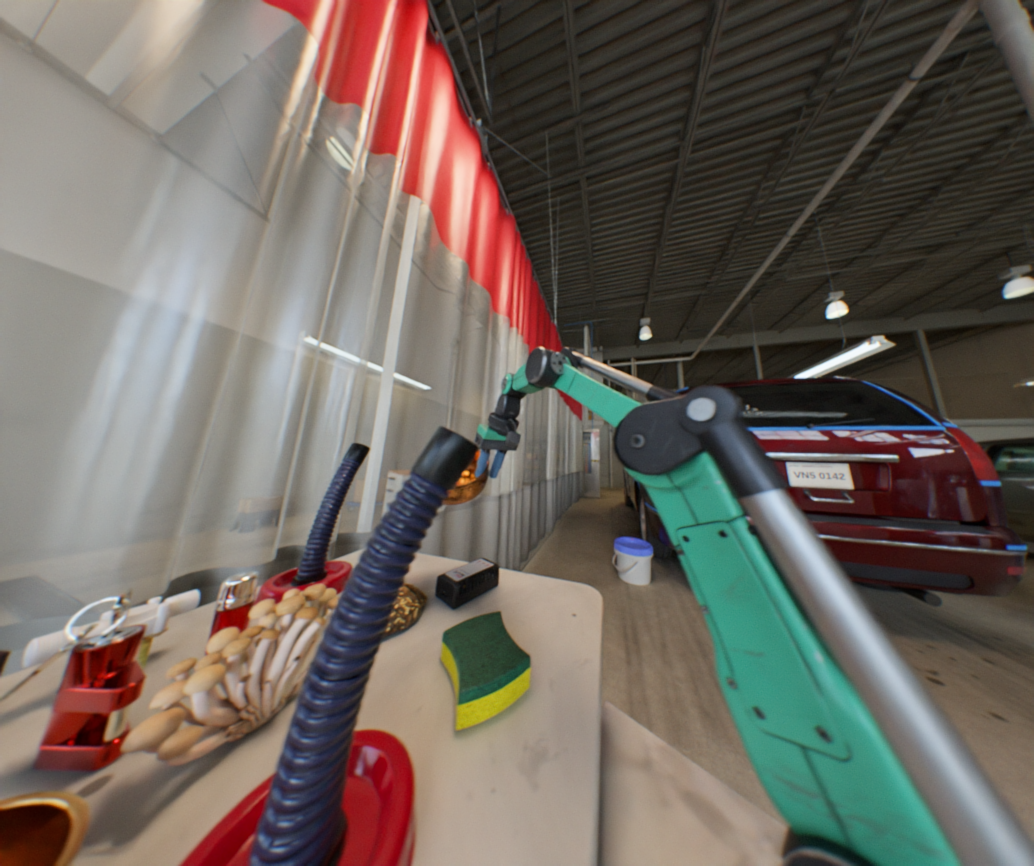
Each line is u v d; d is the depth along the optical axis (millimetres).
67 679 161
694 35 2653
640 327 8346
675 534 145
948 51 2691
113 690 160
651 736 308
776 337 8116
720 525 126
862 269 5144
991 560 1164
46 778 149
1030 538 2523
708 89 3018
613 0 2475
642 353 9387
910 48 2680
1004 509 1233
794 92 3043
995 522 1213
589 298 6981
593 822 139
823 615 71
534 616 318
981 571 1169
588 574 1918
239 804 124
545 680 226
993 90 2965
